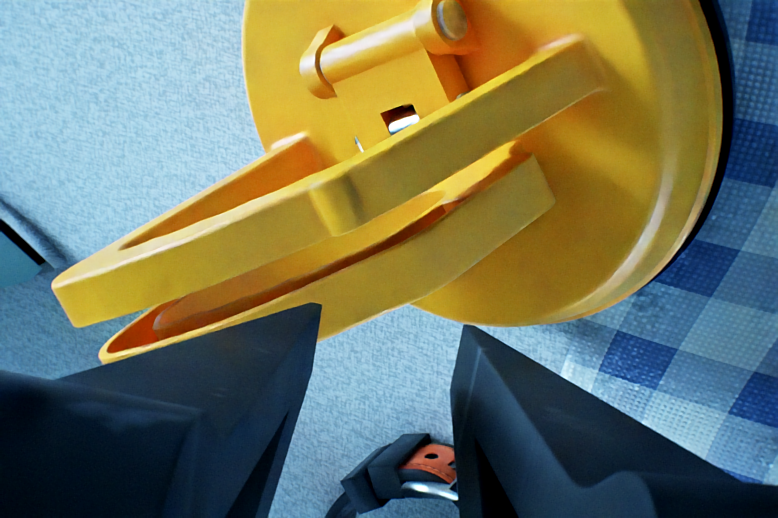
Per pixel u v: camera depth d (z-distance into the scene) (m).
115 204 0.357
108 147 0.346
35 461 0.078
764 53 0.230
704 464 0.110
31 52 0.344
